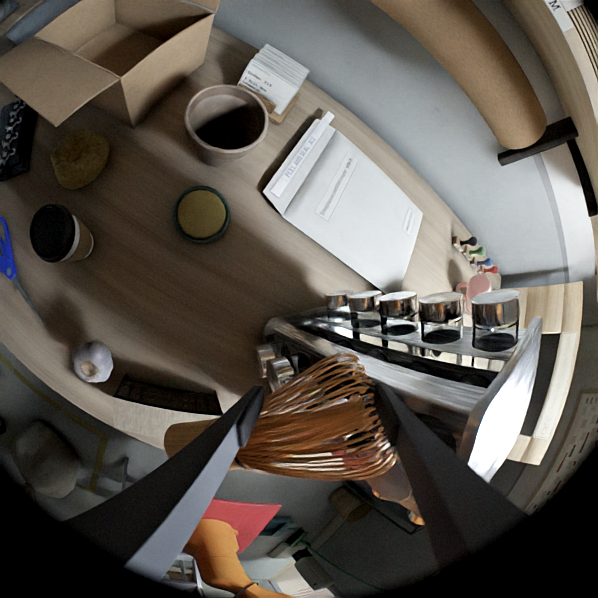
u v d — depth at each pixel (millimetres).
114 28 306
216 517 305
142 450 813
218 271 346
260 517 346
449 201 619
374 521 865
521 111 188
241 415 66
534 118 185
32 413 538
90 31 260
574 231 369
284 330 322
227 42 417
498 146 383
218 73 397
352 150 464
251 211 382
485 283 484
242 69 419
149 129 332
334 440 124
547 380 692
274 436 69
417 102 419
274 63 379
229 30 427
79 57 182
